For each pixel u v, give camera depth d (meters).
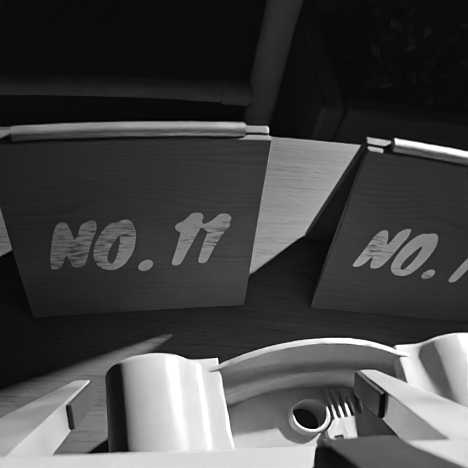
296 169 0.439
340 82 0.976
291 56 1.086
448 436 0.115
